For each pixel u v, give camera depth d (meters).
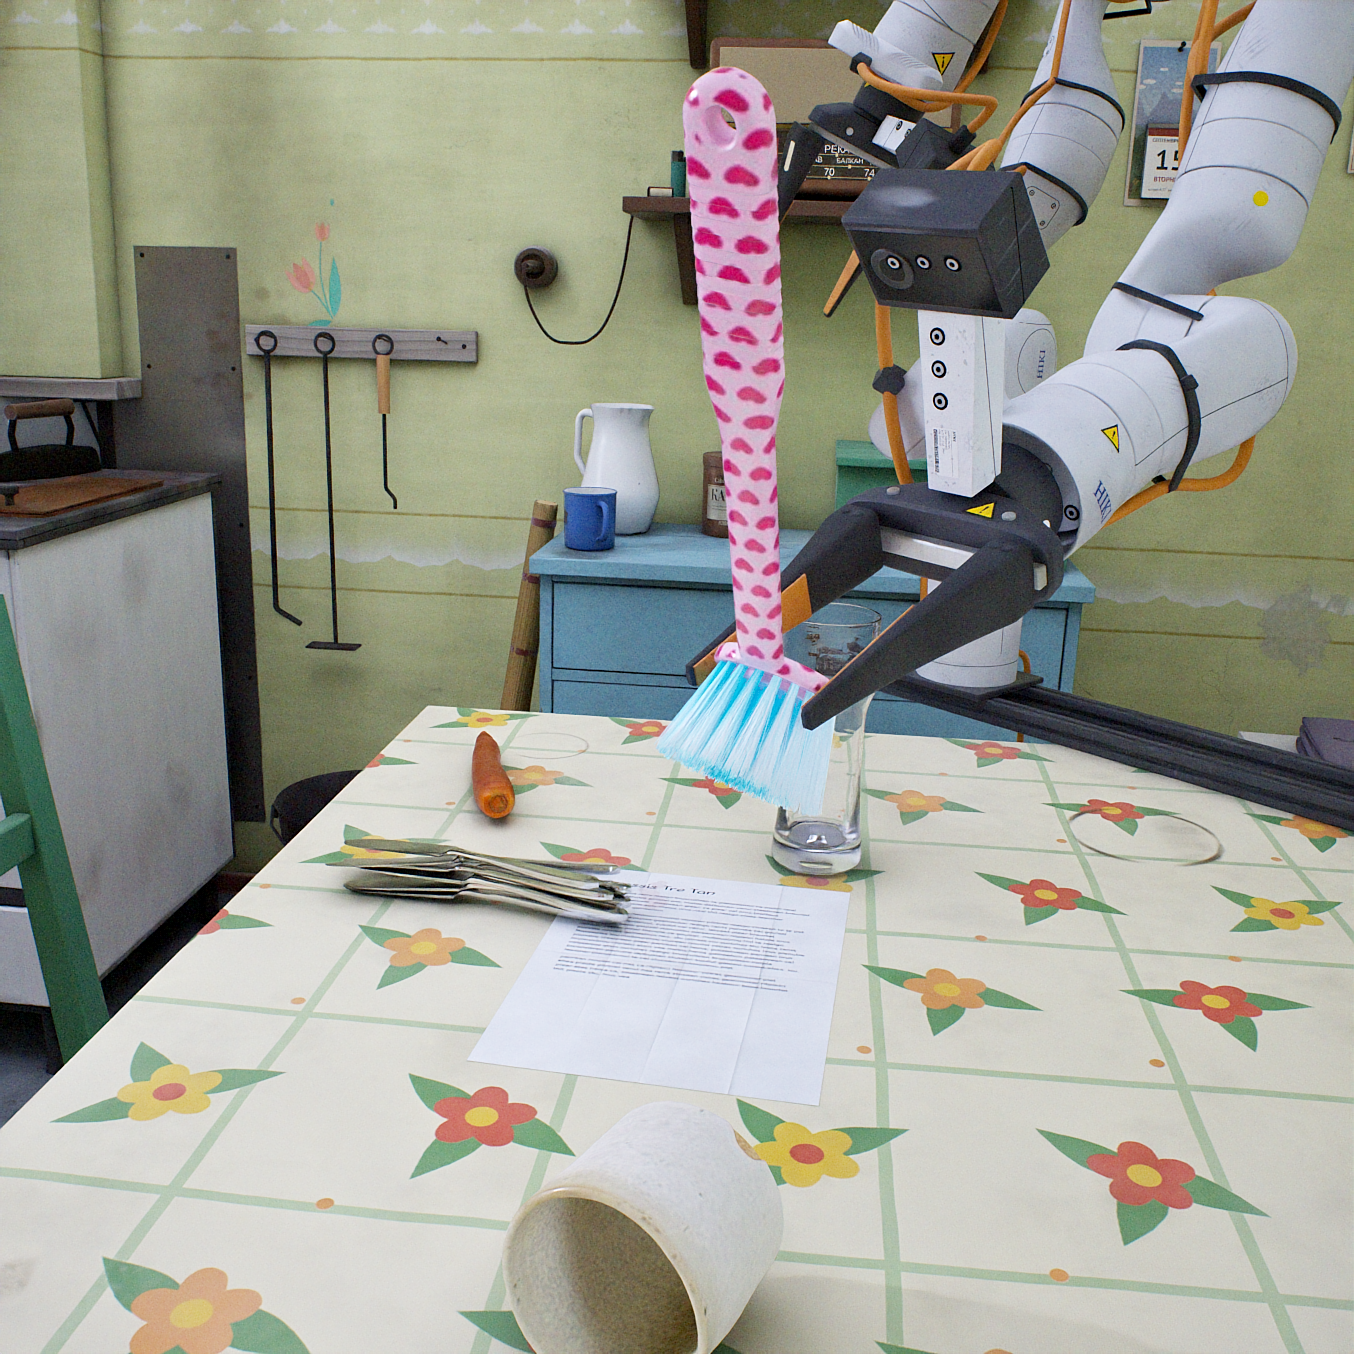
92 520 1.865
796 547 2.097
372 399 2.293
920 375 0.616
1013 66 2.050
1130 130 2.055
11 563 1.710
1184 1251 0.525
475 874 0.808
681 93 2.112
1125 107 2.048
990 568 0.535
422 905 0.805
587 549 2.003
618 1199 0.425
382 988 0.707
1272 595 2.216
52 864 1.118
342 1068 0.633
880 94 1.021
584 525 1.992
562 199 2.173
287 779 2.497
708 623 1.959
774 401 0.416
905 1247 0.523
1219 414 0.655
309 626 2.413
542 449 2.284
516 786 1.006
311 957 0.738
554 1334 0.458
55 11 2.102
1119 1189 0.562
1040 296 2.134
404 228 2.212
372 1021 0.675
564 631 1.986
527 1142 0.582
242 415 2.323
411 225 2.210
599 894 0.779
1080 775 1.069
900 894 0.842
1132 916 0.820
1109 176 2.076
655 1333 0.468
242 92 2.182
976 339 0.538
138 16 2.168
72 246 2.198
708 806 0.979
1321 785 1.047
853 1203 0.549
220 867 2.371
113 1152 0.564
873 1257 0.517
